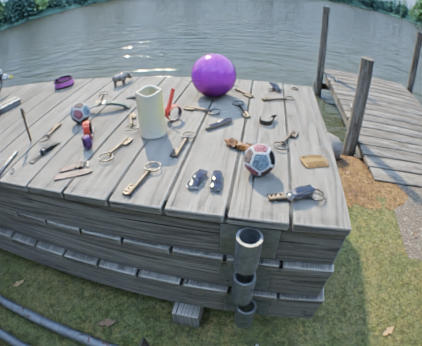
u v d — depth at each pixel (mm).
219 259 732
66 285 1073
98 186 729
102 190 716
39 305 980
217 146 864
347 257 1157
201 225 687
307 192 655
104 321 950
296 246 669
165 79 1381
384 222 1303
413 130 2109
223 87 1075
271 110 1064
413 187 1510
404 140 1960
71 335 827
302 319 948
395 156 1769
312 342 867
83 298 1030
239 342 895
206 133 927
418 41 2602
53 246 940
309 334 895
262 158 692
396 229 1257
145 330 936
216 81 1051
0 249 1198
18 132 1017
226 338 910
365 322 895
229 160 805
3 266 1117
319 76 3305
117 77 1301
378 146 1881
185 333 930
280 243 673
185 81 1343
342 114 2594
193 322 918
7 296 990
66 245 912
